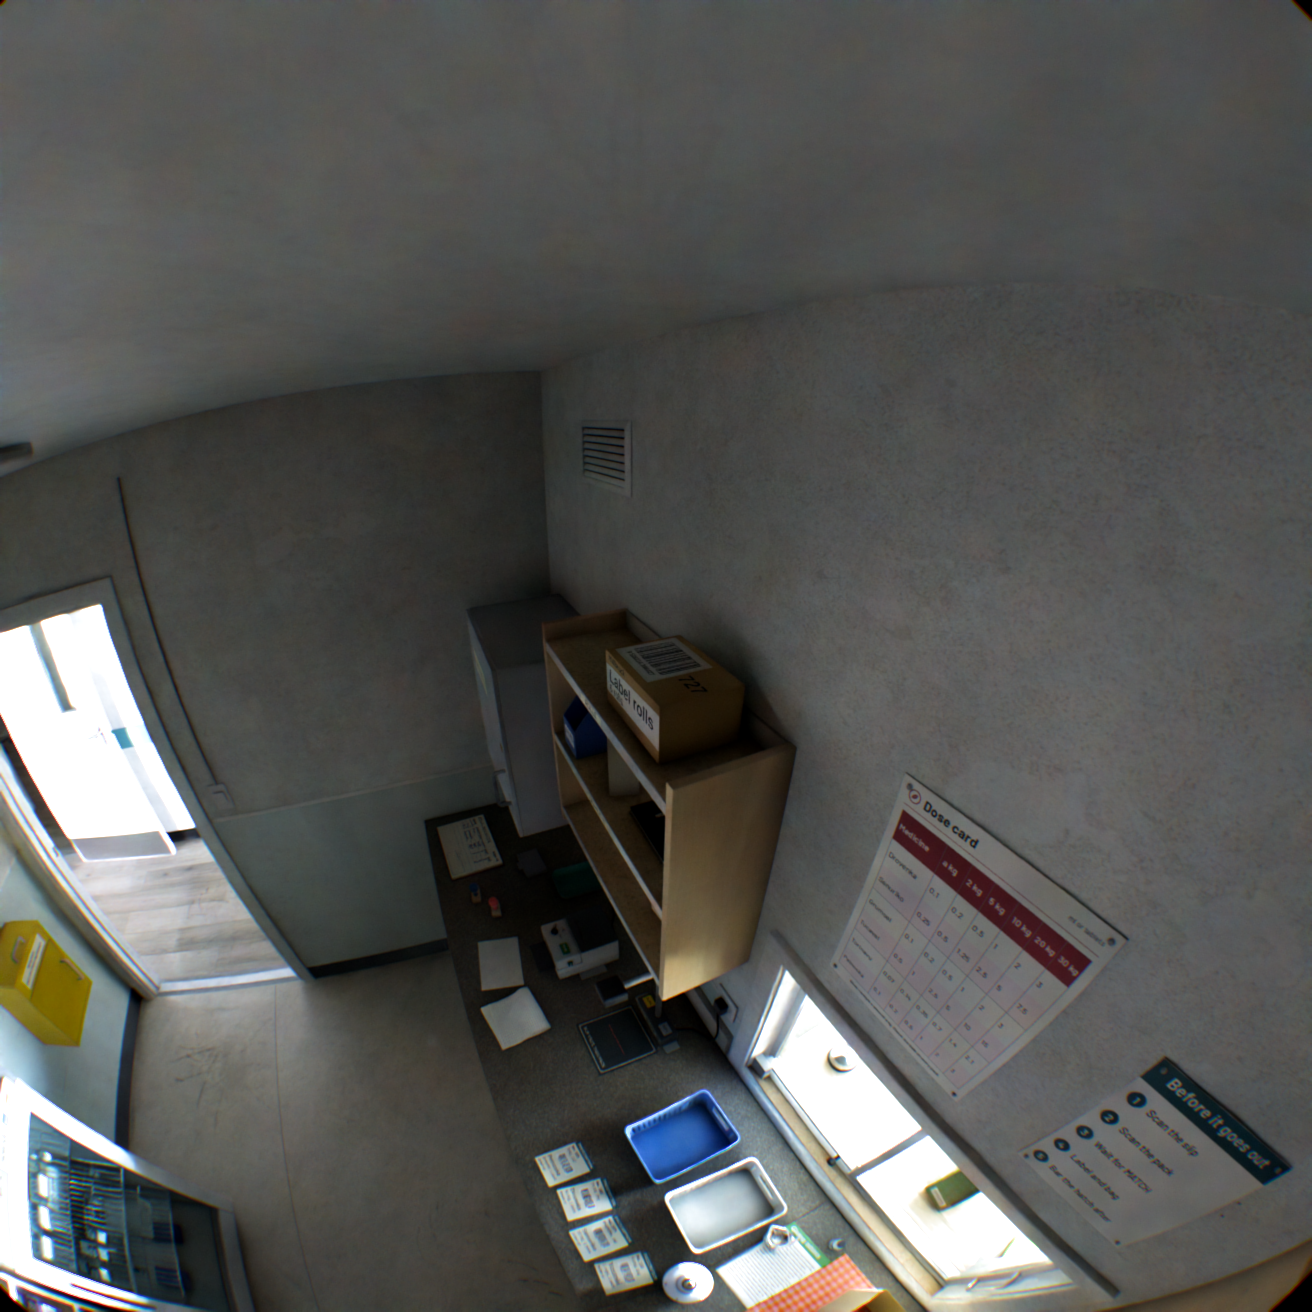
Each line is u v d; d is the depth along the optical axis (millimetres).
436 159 177
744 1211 719
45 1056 689
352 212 217
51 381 293
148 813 2317
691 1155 861
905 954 554
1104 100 68
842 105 131
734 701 763
